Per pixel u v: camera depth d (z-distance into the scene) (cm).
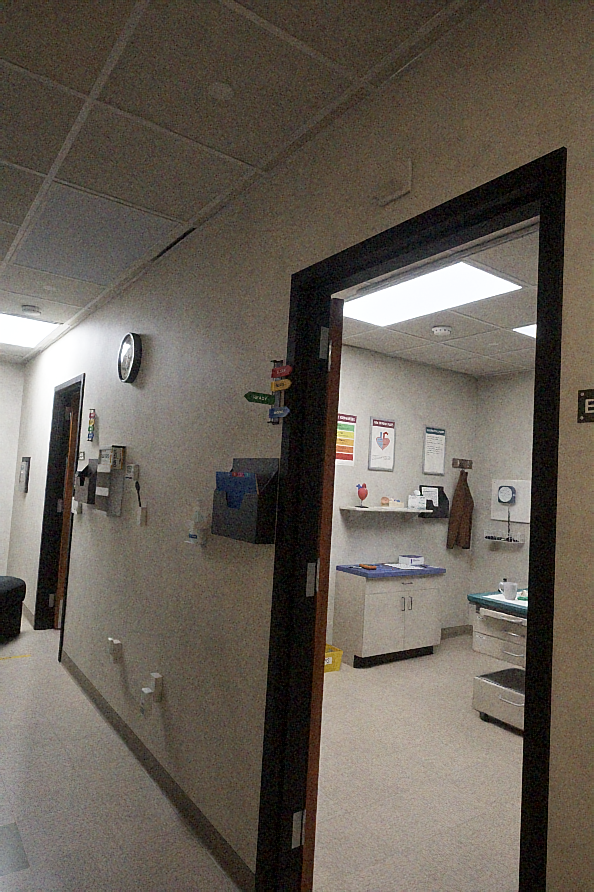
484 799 262.6
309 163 198.8
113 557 337.3
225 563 224.1
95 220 267.4
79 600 388.9
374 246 164.6
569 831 106.3
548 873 108.8
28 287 375.4
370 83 166.3
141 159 214.4
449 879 207.2
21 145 209.7
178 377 279.2
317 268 187.3
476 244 270.9
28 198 250.8
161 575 275.6
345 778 274.2
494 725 347.2
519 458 534.6
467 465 566.4
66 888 191.7
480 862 217.7
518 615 338.2
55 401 505.7
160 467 288.5
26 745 288.4
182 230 273.2
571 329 114.4
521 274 304.5
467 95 142.1
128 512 322.4
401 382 517.8
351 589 451.4
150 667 277.1
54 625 498.3
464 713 363.3
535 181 122.8
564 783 107.8
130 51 159.7
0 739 293.1
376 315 390.0
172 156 211.2
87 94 179.0
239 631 210.8
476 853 223.0
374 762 291.8
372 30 147.4
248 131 193.3
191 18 147.0
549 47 124.0
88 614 369.0
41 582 496.1
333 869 208.9
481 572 558.3
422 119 154.5
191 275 276.7
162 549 277.4
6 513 642.4
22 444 625.9
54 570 502.5
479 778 281.7
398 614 458.3
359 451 486.9
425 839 230.0
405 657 473.3
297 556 191.3
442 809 252.4
